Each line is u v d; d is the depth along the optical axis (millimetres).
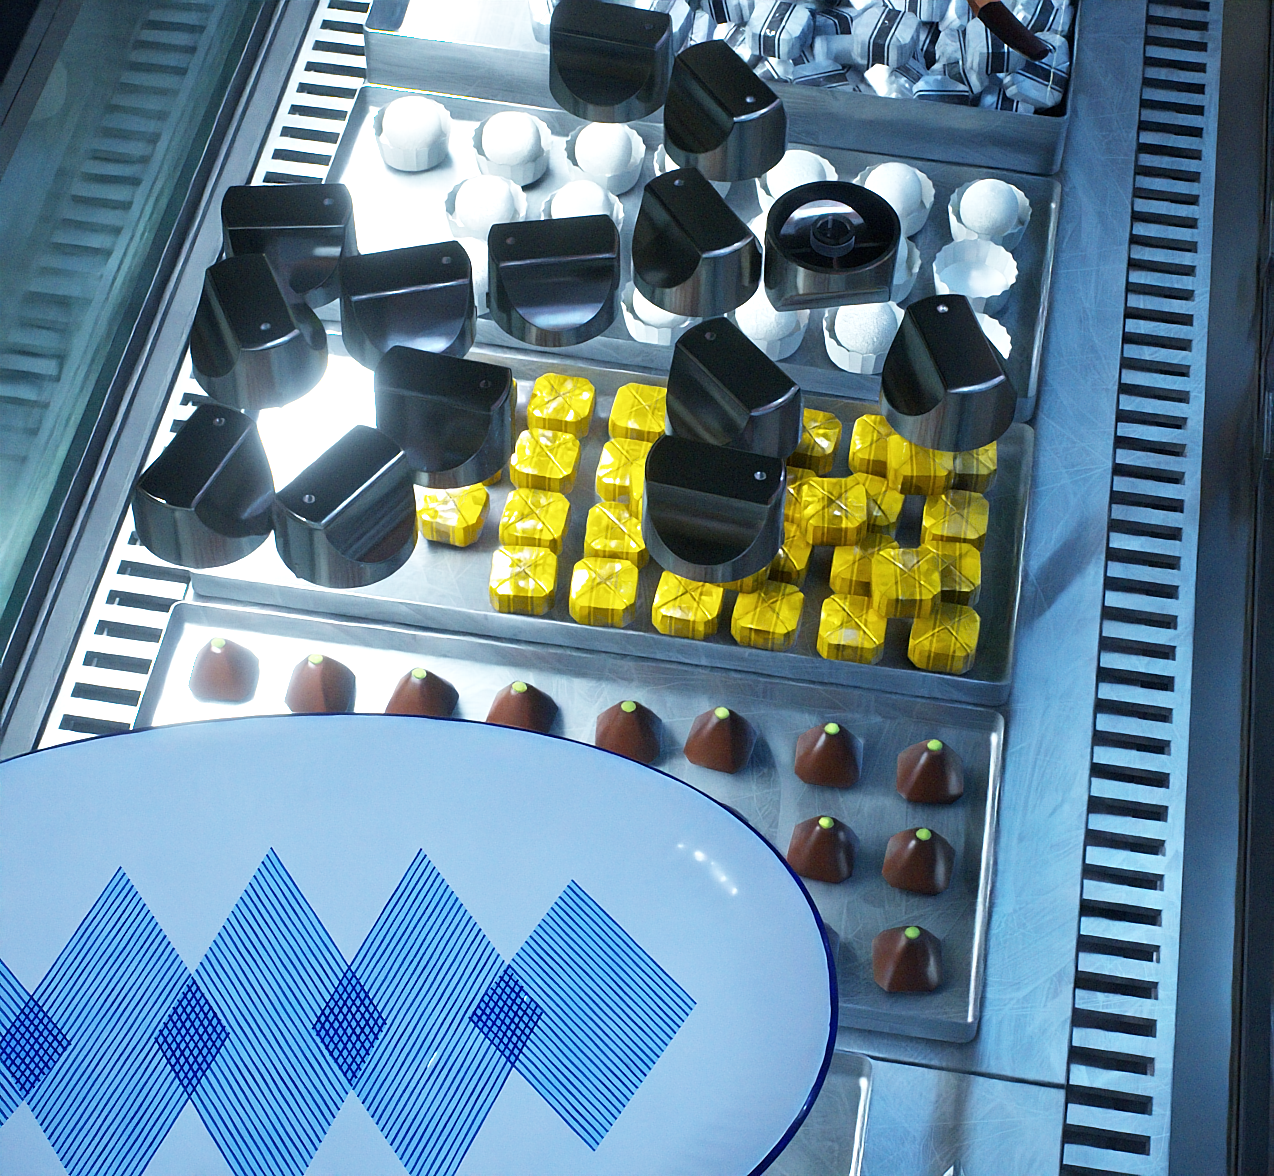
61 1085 628
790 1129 612
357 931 656
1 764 670
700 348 757
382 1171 617
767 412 744
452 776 681
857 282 782
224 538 729
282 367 763
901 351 773
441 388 745
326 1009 643
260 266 774
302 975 648
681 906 663
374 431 735
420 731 682
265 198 792
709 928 659
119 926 656
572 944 655
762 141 829
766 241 790
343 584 731
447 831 675
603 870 669
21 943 652
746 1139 617
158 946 652
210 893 662
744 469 729
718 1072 634
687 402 761
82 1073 630
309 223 786
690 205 794
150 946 652
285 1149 619
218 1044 636
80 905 659
